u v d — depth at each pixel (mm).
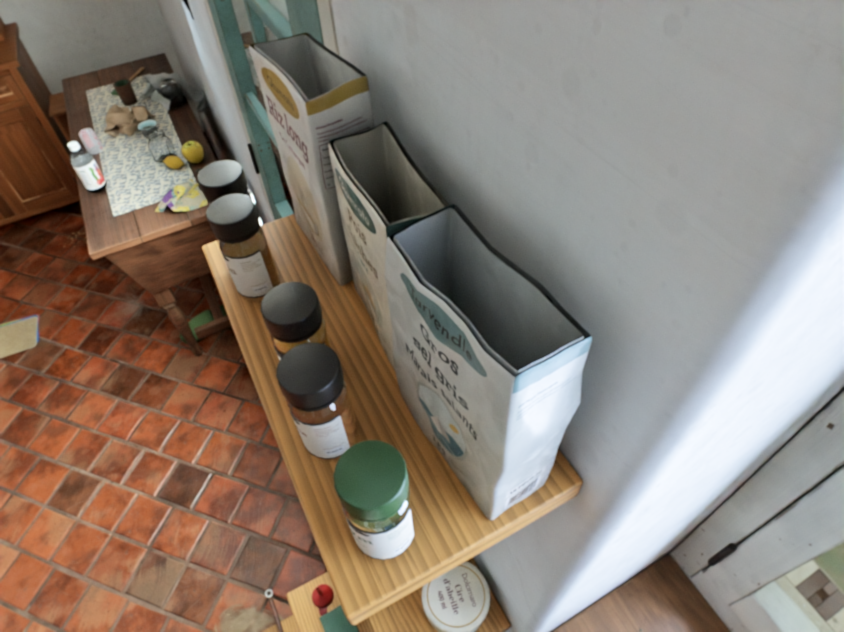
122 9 2987
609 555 520
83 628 1740
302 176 497
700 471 424
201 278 2558
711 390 266
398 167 430
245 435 2178
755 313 221
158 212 1851
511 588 764
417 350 358
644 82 219
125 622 1748
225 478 2062
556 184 300
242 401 2287
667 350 270
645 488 364
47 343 2524
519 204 344
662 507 463
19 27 2818
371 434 443
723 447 396
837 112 159
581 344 267
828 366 380
